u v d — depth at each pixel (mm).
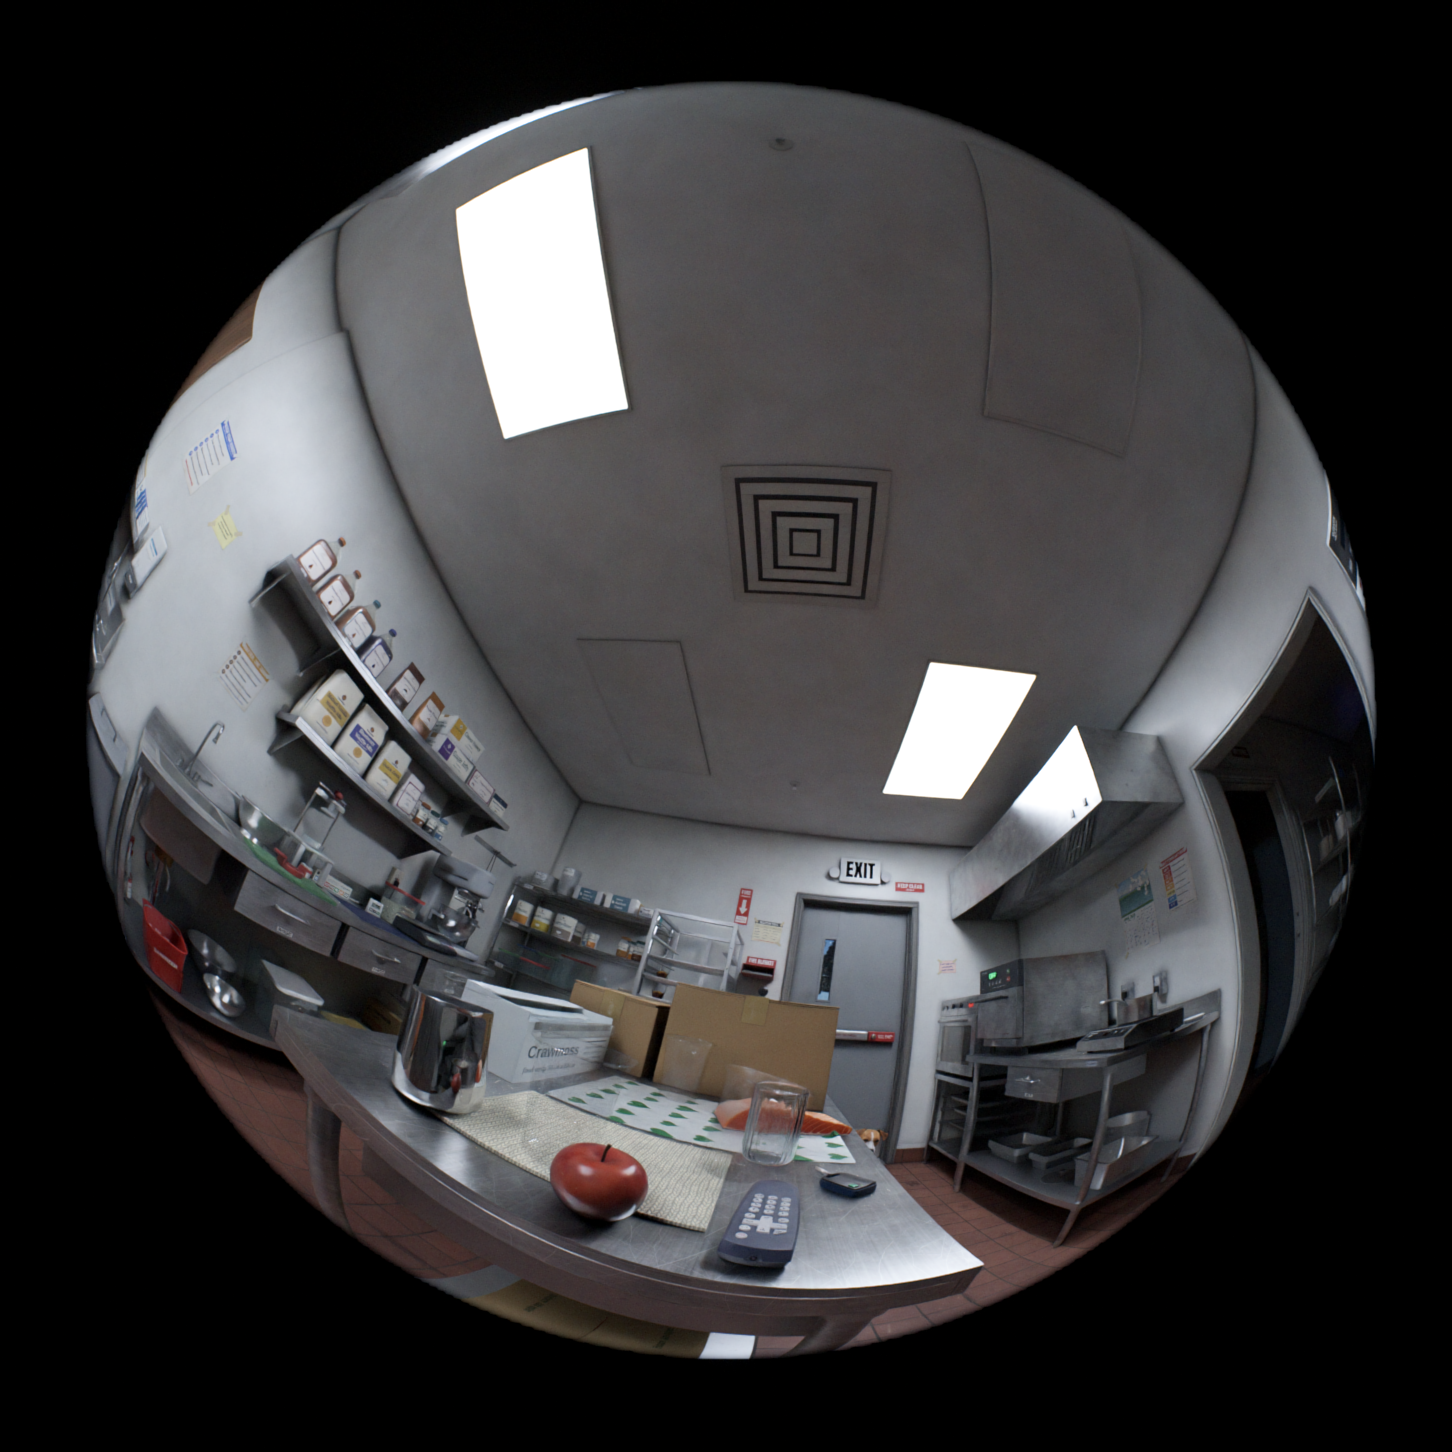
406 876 1773
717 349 968
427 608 1853
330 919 874
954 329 748
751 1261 92
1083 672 1564
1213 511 732
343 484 1136
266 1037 434
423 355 936
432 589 1863
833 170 377
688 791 3155
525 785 2919
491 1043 380
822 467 1226
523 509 1535
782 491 1319
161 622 388
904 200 421
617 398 1126
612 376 1062
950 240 499
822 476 1251
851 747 2364
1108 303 409
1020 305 590
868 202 464
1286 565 425
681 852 3348
